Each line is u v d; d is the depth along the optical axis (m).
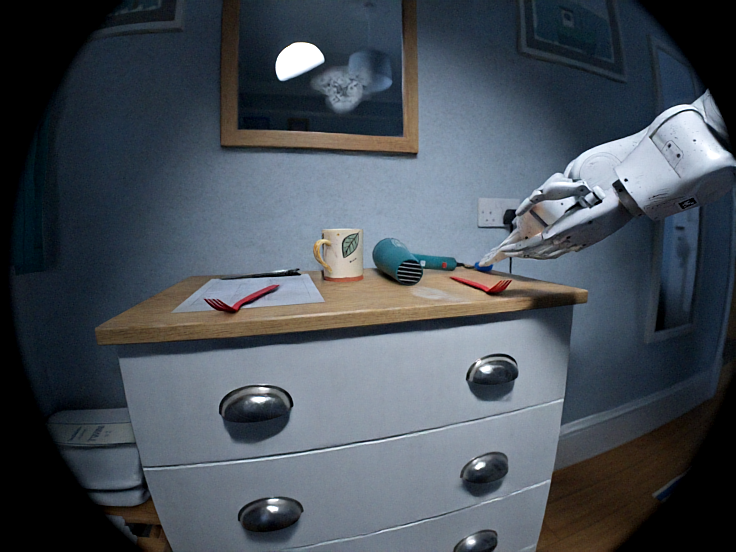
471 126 0.920
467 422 0.518
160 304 0.463
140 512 0.449
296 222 0.822
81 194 0.676
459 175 0.928
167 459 0.396
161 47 0.683
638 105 1.098
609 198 0.358
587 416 1.203
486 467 0.516
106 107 0.667
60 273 0.680
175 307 0.446
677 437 1.238
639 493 0.973
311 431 0.446
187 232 0.755
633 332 1.219
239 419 0.391
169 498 0.401
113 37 0.644
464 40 0.884
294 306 0.453
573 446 1.177
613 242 1.126
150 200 0.723
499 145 0.952
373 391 0.464
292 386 0.431
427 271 0.783
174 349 0.385
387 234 0.890
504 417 0.536
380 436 0.476
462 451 0.521
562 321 0.545
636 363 1.251
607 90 1.047
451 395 0.501
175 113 0.714
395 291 0.548
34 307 0.665
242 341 0.407
